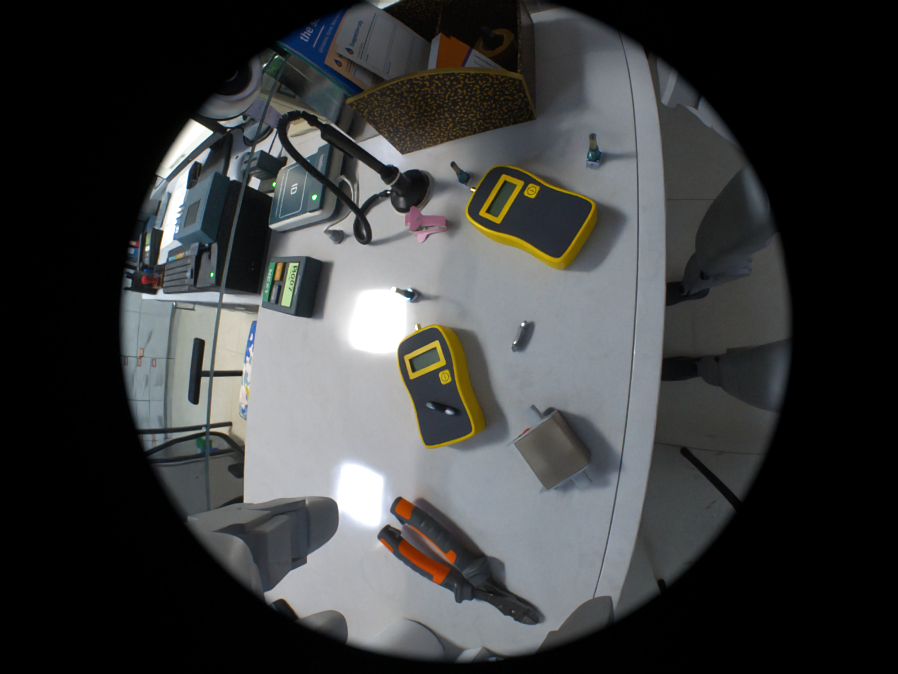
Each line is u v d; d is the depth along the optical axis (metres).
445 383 0.293
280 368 0.463
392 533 0.310
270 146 0.608
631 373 0.244
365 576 0.347
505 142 0.321
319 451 0.403
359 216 0.334
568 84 0.293
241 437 1.886
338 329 0.408
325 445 0.398
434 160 0.363
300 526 0.108
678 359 0.830
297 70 0.293
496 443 0.290
